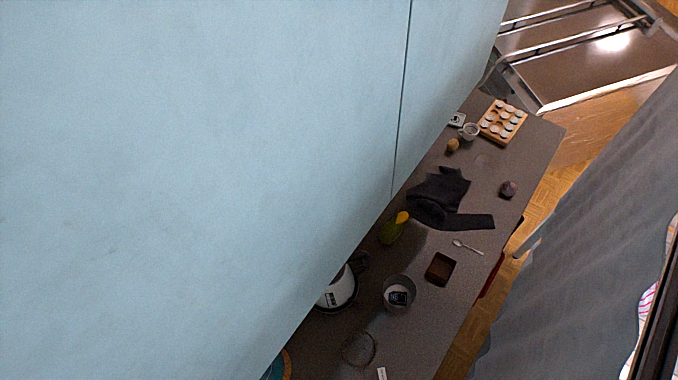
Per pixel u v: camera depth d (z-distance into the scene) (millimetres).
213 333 411
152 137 217
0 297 188
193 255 308
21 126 159
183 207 269
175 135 230
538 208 2353
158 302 300
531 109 1665
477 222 1332
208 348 420
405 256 1283
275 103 299
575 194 1227
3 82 146
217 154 271
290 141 346
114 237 230
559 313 801
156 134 218
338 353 1140
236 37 232
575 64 1726
